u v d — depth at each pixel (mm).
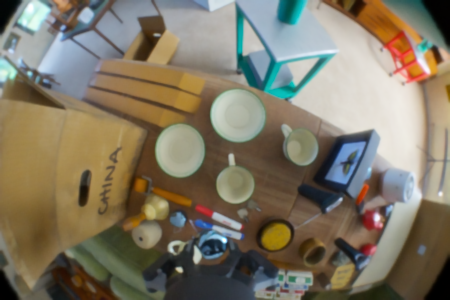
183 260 135
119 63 418
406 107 931
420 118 872
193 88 399
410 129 922
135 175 412
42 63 1656
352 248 271
